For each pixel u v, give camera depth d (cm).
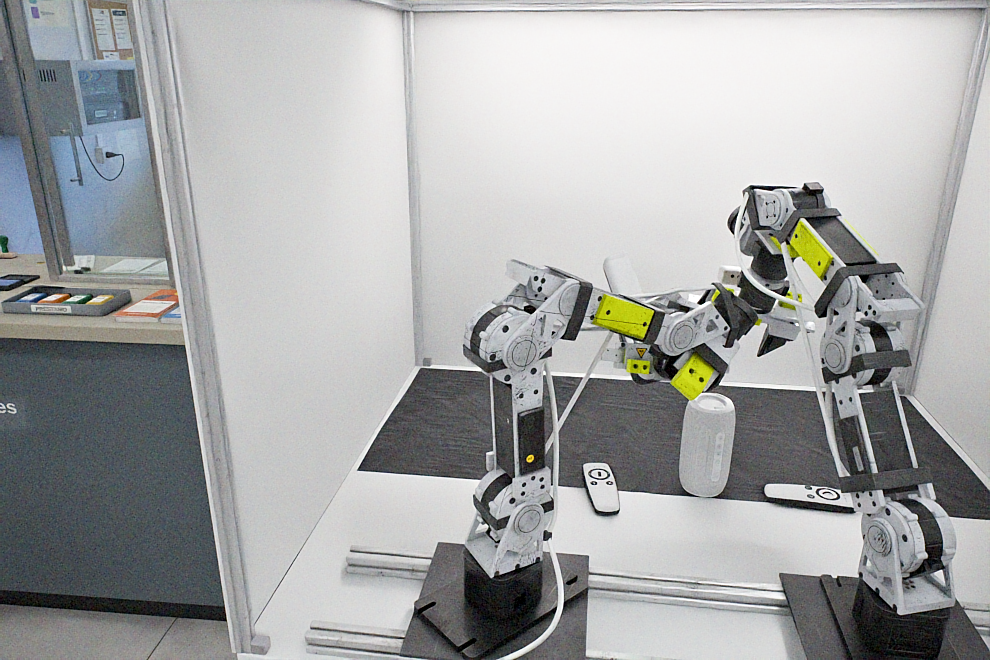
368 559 109.3
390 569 109.7
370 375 148.3
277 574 107.6
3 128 336.9
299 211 108.8
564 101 160.6
